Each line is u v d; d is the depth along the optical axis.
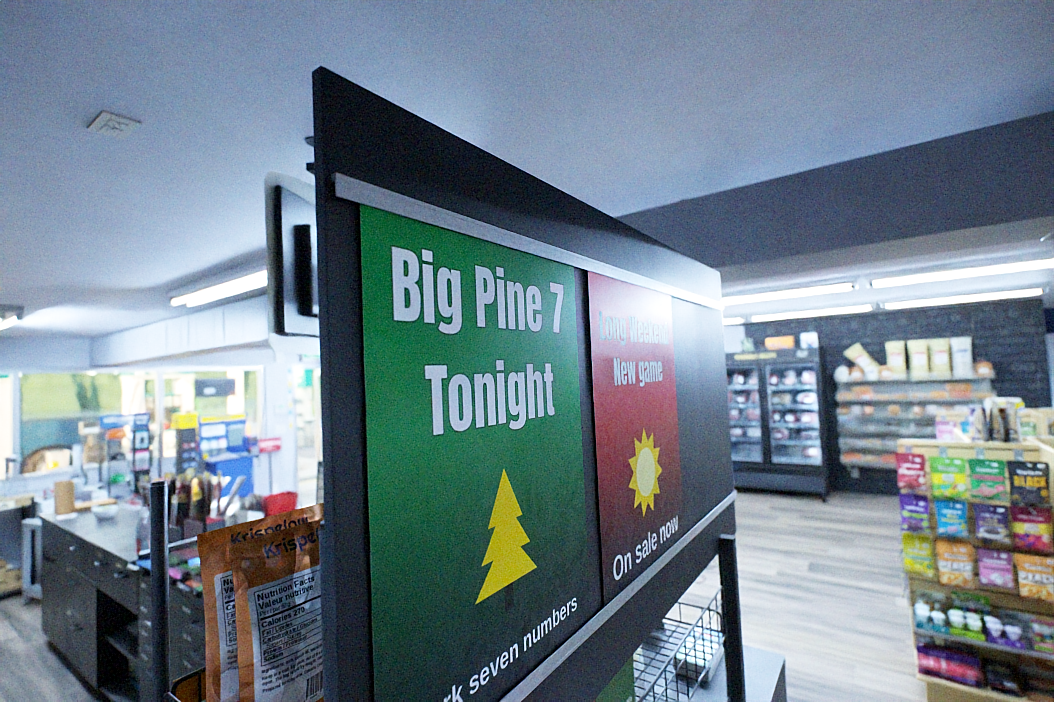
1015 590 2.619
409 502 0.373
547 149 1.375
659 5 0.849
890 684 2.795
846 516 5.822
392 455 0.363
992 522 2.514
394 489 0.363
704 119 1.249
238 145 1.270
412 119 0.405
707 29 0.915
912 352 6.299
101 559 2.909
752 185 1.529
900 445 2.916
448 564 0.401
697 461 0.943
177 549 2.715
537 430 0.515
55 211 1.665
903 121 1.309
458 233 0.435
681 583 0.833
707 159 1.491
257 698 0.484
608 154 1.425
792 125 1.302
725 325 7.768
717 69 1.040
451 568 0.404
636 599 0.688
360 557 0.340
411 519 0.374
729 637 1.011
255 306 3.321
